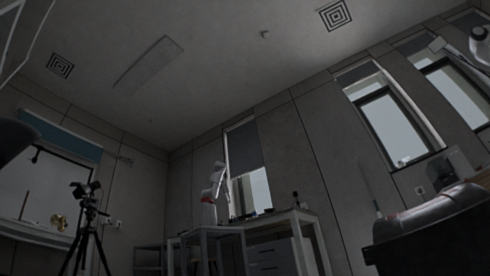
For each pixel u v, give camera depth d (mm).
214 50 2525
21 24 862
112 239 2414
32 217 1635
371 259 294
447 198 315
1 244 1231
